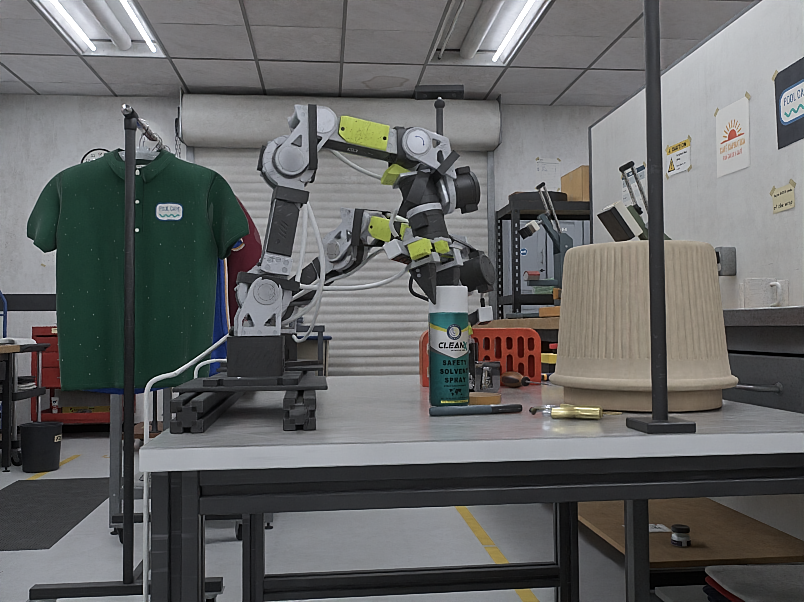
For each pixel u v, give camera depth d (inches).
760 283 79.30
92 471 171.94
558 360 46.02
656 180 35.05
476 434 33.97
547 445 32.72
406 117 236.76
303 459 31.51
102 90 236.14
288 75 223.51
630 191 104.98
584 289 43.76
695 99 112.55
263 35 192.92
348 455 31.73
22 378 183.66
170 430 34.88
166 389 158.82
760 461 34.22
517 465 32.94
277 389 39.53
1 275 236.30
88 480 161.28
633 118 135.18
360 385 62.77
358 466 32.15
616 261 42.47
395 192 247.82
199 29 188.41
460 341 44.52
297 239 243.78
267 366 41.95
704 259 42.63
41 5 175.26
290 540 115.01
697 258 42.41
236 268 100.15
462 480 33.08
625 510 77.90
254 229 101.18
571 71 222.06
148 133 91.68
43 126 239.27
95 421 221.13
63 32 190.52
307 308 43.64
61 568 102.47
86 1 174.74
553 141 255.51
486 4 180.29
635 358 41.39
